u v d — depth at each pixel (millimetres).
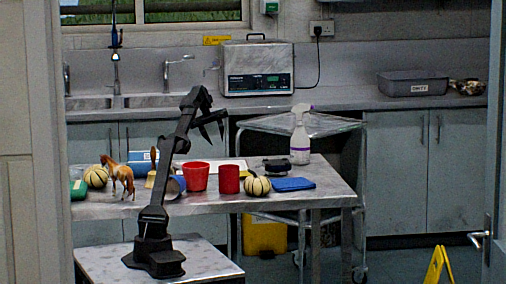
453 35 6247
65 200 1588
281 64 5822
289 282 5412
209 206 3675
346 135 6118
